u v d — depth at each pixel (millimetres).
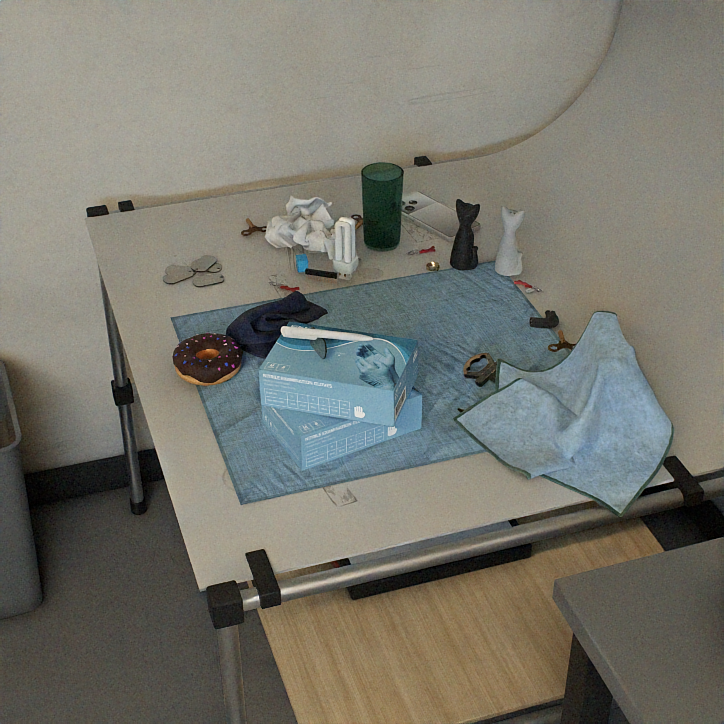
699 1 2036
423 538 1523
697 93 2077
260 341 1819
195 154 2288
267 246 2090
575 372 1717
